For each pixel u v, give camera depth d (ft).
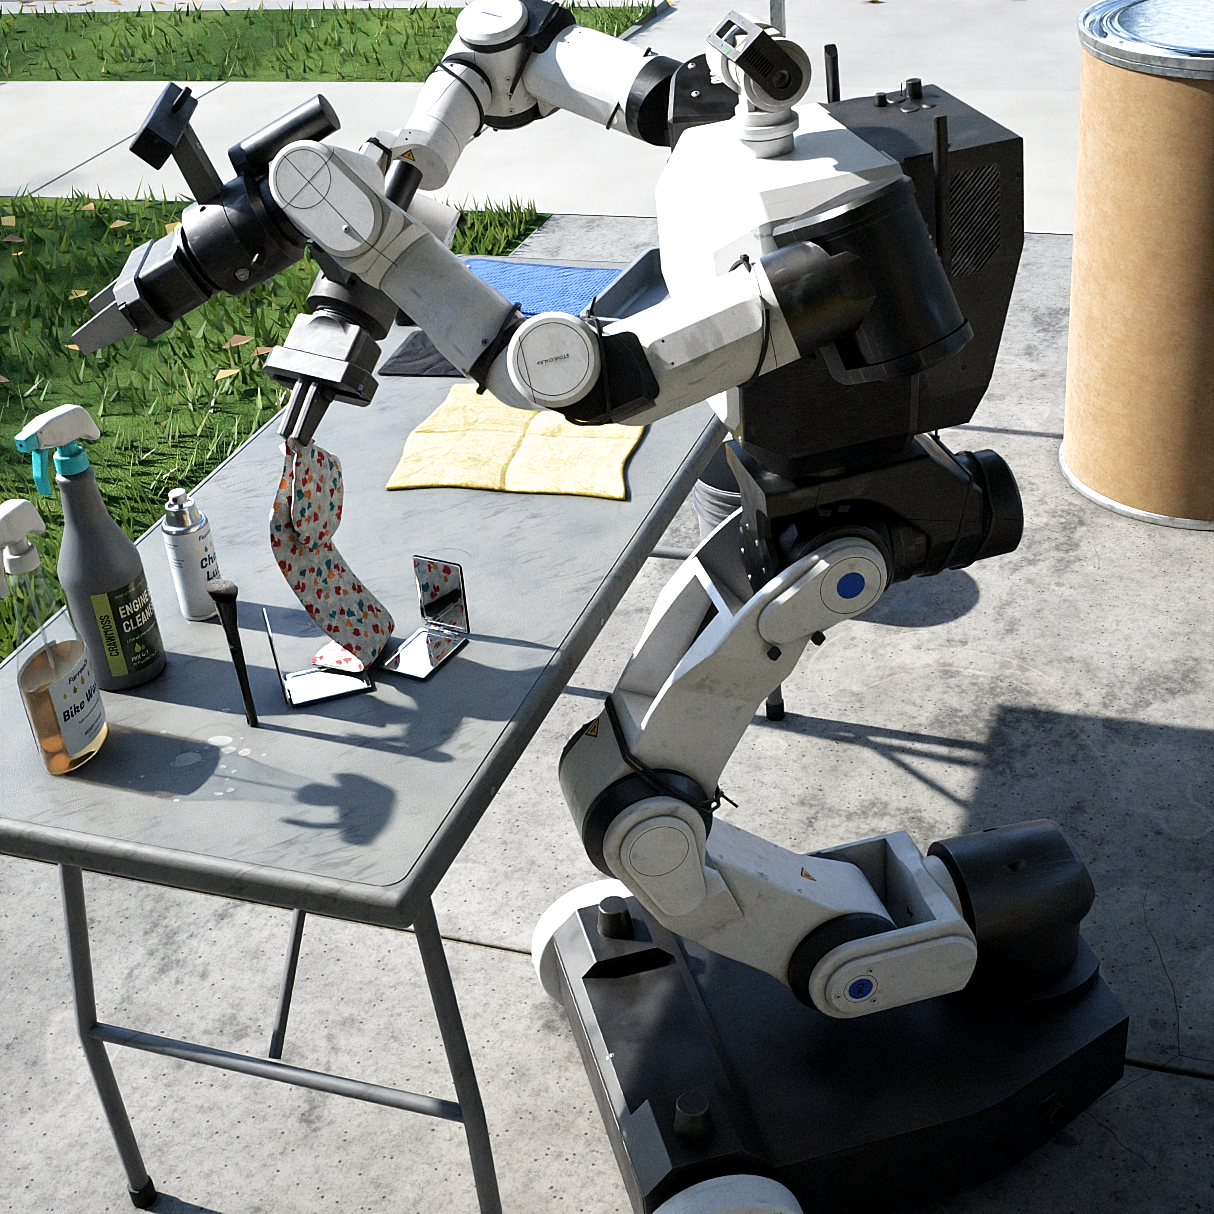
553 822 9.275
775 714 9.845
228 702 6.050
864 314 4.764
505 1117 7.578
